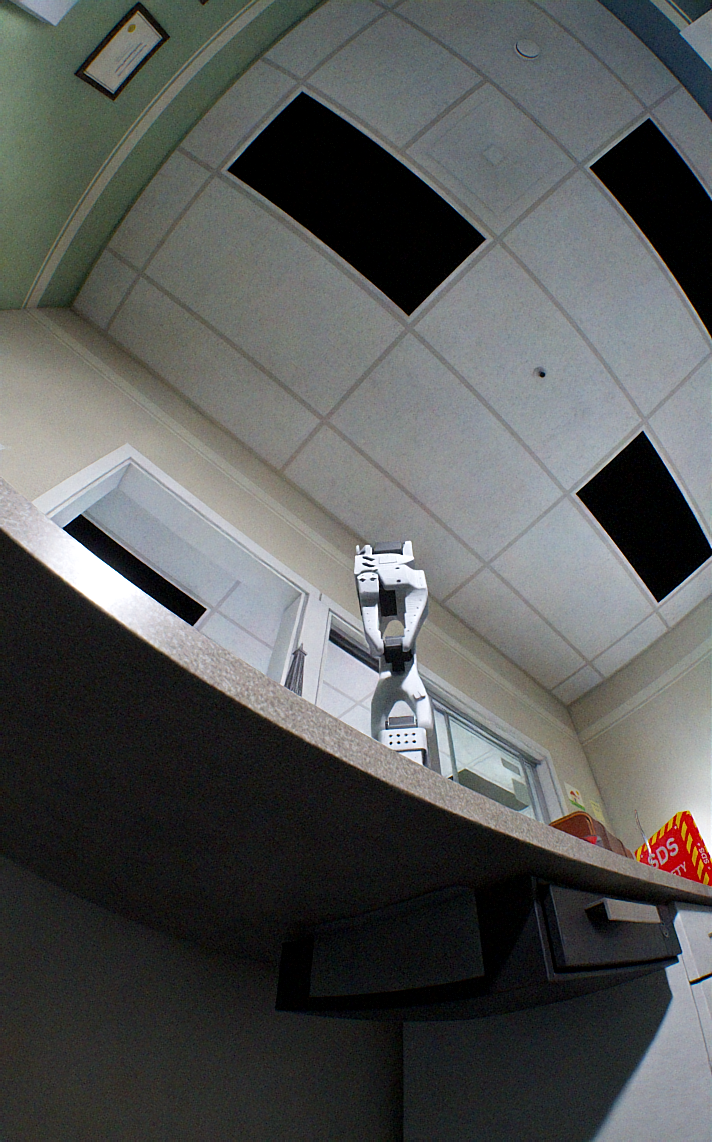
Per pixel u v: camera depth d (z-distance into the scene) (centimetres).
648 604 262.2
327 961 39.5
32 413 117.9
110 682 21.8
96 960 43.6
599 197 152.3
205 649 23.0
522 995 28.2
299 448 219.3
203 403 208.4
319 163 152.9
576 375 196.6
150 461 149.4
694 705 223.8
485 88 129.7
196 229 166.6
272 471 224.1
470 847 30.3
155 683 21.6
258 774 25.3
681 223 151.9
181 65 98.9
